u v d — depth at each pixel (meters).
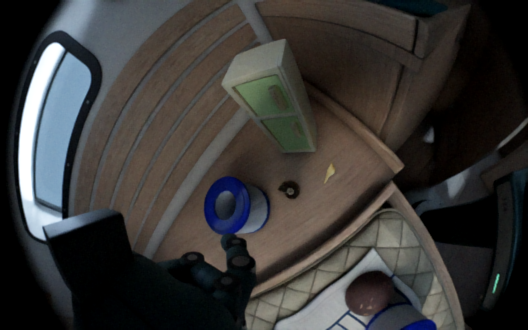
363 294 0.139
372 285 0.142
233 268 0.089
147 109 0.211
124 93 0.161
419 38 0.056
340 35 0.141
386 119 0.199
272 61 0.132
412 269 0.140
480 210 0.122
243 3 0.200
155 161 0.278
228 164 0.386
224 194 0.277
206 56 0.234
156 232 0.375
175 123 0.276
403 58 0.089
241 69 0.150
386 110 0.172
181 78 0.232
